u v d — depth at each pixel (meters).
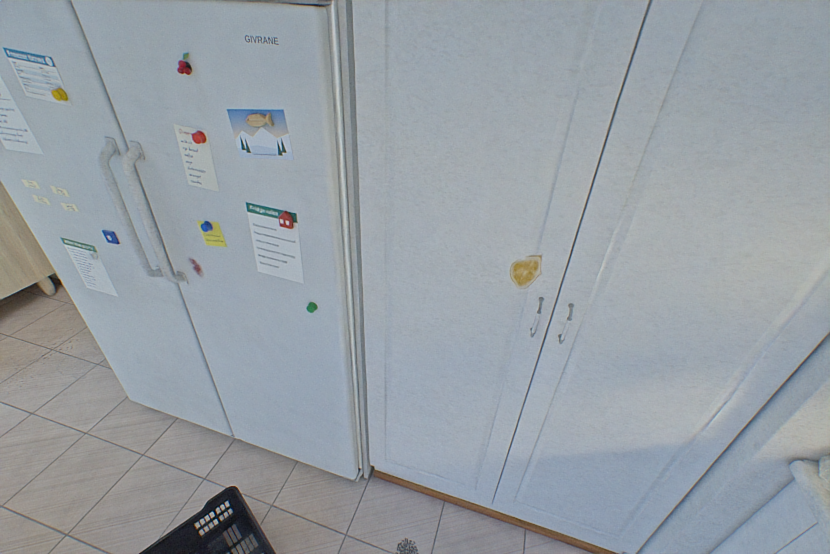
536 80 0.710
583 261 0.867
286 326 1.225
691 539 1.159
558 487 1.321
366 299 1.133
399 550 1.517
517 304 0.984
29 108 1.067
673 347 0.910
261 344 1.318
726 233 0.748
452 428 1.327
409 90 0.789
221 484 1.701
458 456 1.403
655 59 0.643
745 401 0.928
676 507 1.202
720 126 0.664
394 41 0.750
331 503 1.653
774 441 0.892
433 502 1.670
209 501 1.432
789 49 0.592
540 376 1.084
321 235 0.988
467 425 1.294
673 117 0.677
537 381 1.097
